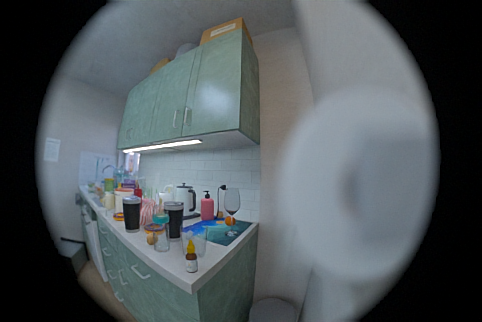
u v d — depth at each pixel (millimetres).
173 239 493
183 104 764
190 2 664
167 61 1072
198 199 1020
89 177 1444
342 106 60
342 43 185
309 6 296
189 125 714
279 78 869
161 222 412
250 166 878
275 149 827
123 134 1136
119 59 1095
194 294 290
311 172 64
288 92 832
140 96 1075
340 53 212
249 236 659
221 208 927
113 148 1826
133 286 446
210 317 312
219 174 967
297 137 69
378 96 51
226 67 667
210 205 818
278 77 873
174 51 1161
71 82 1070
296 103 802
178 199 817
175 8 694
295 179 67
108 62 1082
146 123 936
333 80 307
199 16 802
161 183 1236
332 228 56
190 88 760
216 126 635
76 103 1212
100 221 680
